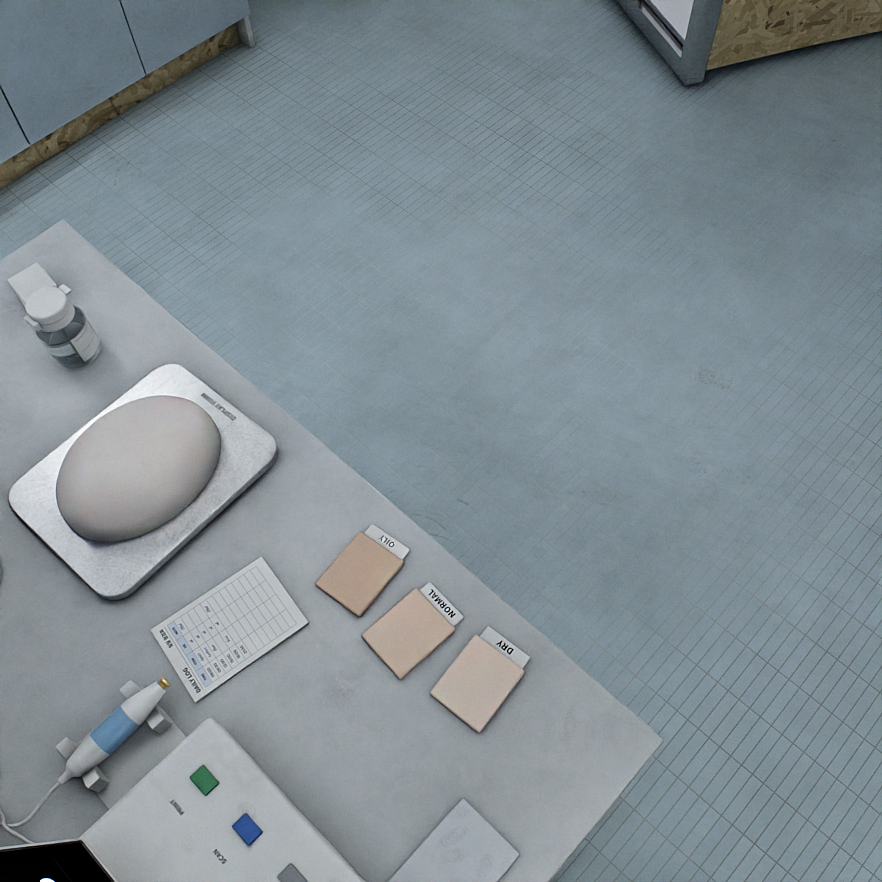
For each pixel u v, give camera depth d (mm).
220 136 2550
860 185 2401
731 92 2608
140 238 2349
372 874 872
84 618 1015
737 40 2527
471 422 2031
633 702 1697
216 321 2199
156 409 1067
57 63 2279
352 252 2309
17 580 1040
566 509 1910
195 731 888
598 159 2470
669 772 1629
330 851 829
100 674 981
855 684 1704
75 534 1050
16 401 1172
